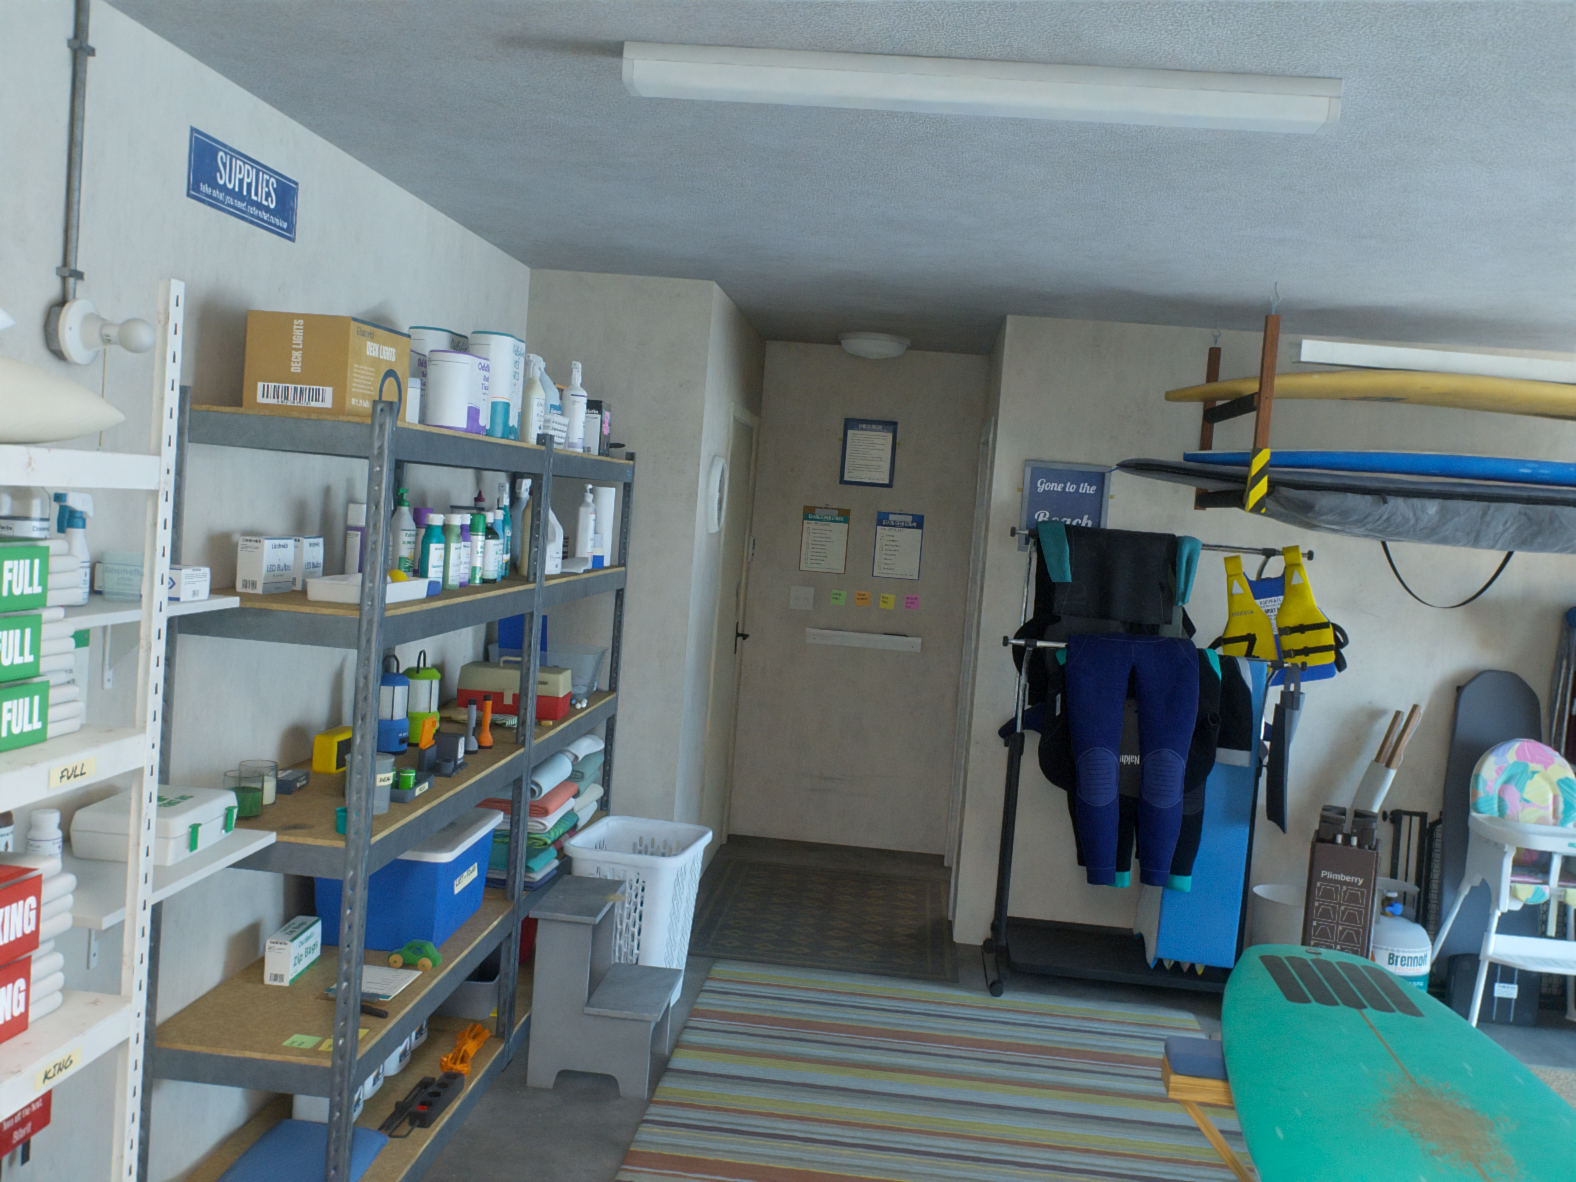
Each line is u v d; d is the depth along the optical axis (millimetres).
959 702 6839
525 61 2690
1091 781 4925
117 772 1926
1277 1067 2151
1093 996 5152
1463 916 5315
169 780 2898
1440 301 4487
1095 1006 5029
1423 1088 2081
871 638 6994
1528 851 5159
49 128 2407
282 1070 2909
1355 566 5471
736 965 5165
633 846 5380
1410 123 2641
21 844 2495
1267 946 2753
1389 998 2480
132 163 2660
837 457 7064
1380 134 2726
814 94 2509
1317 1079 2102
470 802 3574
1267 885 5484
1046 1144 3883
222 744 3205
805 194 3658
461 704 4547
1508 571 5424
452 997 4245
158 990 3011
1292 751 5525
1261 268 4173
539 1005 3992
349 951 2883
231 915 3319
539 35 2527
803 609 7111
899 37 2386
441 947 3649
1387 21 2139
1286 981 2533
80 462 1782
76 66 2453
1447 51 2247
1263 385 4373
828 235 4191
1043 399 5539
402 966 3487
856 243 4283
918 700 7090
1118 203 3481
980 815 5639
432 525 3434
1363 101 2532
